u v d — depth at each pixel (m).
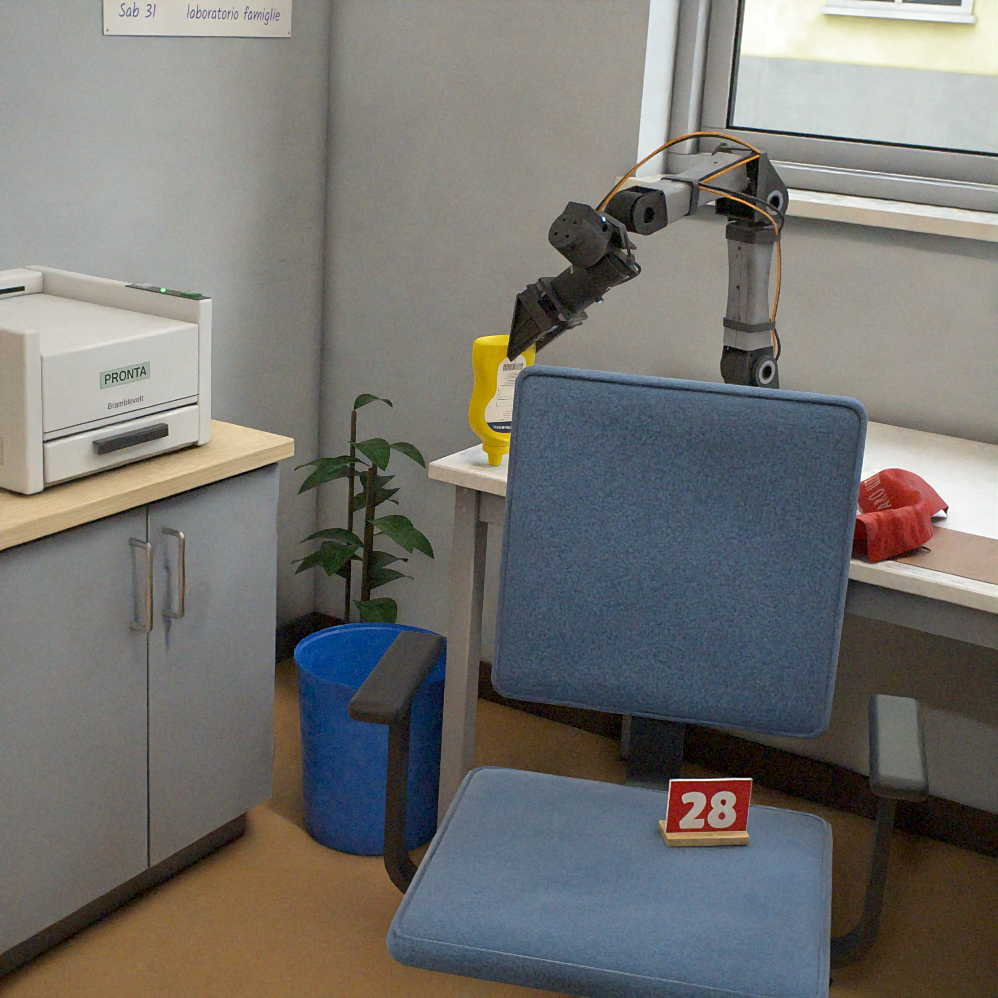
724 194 2.382
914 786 1.689
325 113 3.323
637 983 1.704
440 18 3.147
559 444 2.032
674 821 1.948
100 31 2.764
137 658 2.420
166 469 2.402
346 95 3.299
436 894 1.820
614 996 1.712
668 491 2.021
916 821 2.990
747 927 1.780
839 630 2.018
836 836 2.970
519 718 3.368
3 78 2.611
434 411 3.360
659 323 3.049
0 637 2.176
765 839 1.985
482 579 2.518
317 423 3.517
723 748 3.167
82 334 2.329
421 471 3.411
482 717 3.362
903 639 2.937
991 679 2.868
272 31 3.129
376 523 3.039
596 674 2.082
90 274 2.860
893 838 2.976
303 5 3.196
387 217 3.313
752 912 1.810
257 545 2.611
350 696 2.699
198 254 3.086
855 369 2.871
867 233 2.806
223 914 2.603
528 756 3.204
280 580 3.519
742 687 2.045
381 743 2.726
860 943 1.870
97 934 2.528
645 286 3.047
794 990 1.695
